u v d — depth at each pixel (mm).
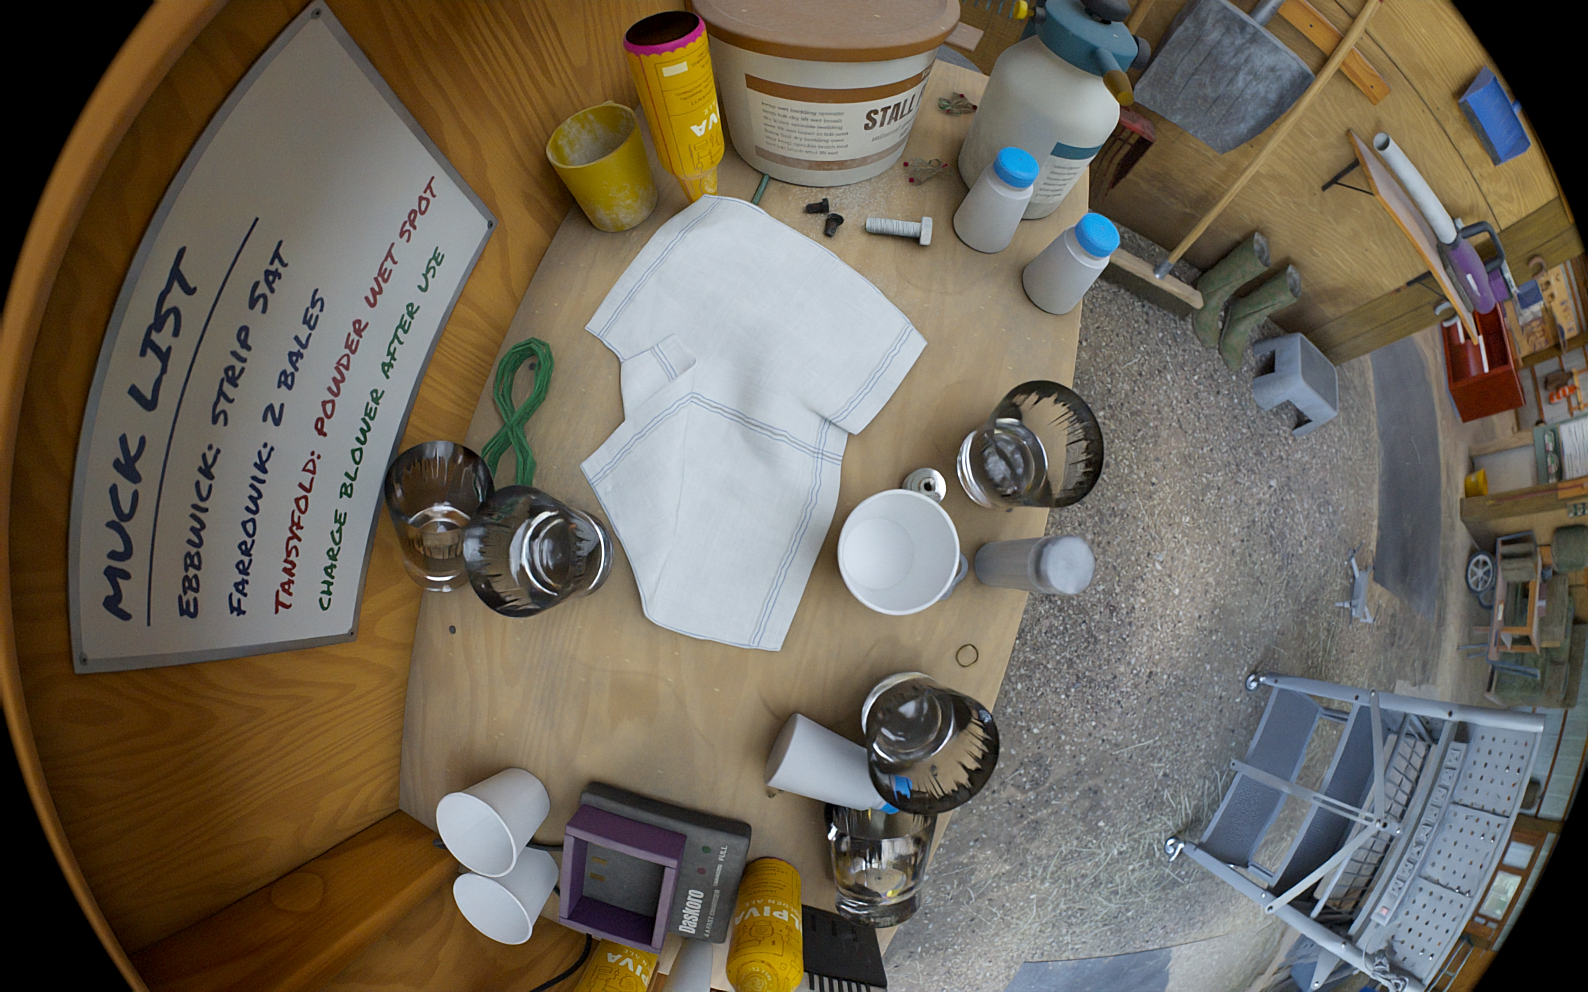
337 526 274
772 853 389
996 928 1170
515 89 281
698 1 264
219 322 130
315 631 260
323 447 244
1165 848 1174
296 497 228
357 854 278
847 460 423
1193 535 1296
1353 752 747
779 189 448
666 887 312
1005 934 1167
